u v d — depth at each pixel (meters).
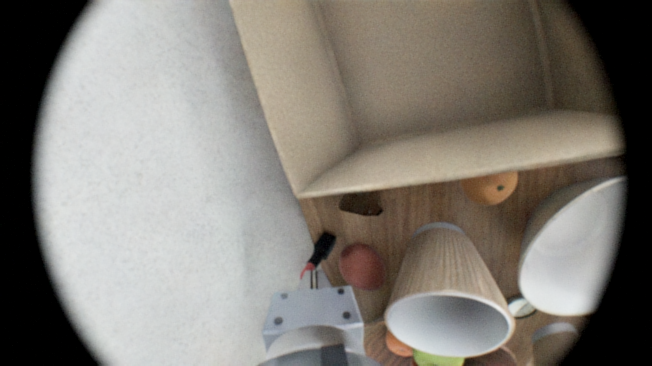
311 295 0.134
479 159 0.071
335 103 0.175
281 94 0.105
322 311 0.116
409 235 0.226
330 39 0.178
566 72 0.089
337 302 0.125
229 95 0.191
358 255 0.221
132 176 0.110
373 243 0.255
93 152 0.088
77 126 0.079
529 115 0.119
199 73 0.159
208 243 0.159
